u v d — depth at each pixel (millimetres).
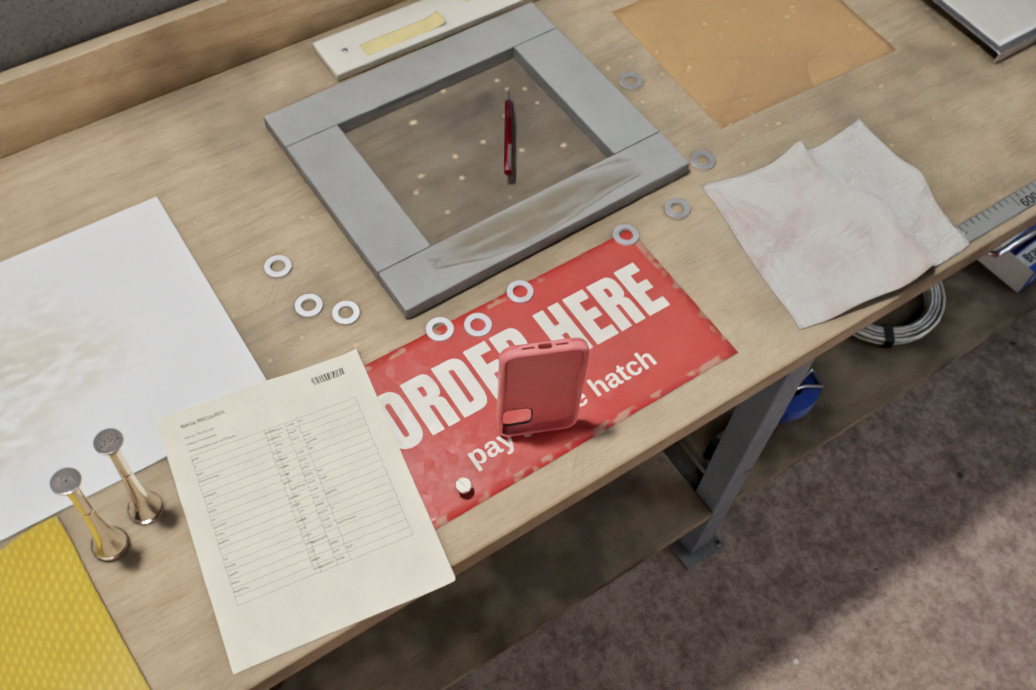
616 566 1657
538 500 981
